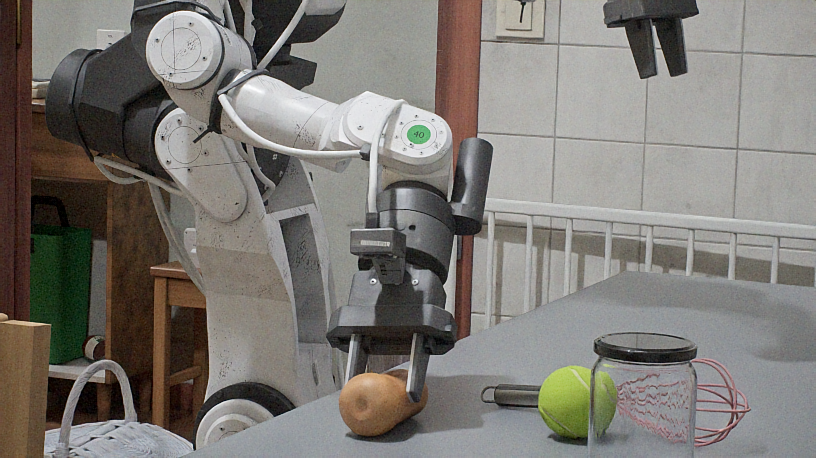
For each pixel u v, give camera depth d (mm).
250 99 2099
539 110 3407
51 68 5490
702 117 3308
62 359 5306
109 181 5099
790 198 3270
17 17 3892
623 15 2203
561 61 3384
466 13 3429
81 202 5463
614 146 3366
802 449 1929
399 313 1964
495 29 3411
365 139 2040
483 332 2480
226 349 2422
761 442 1952
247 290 2399
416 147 2033
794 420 2052
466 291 3482
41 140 5136
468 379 2200
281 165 2455
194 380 5306
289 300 2384
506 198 3444
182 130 2372
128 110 2432
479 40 3426
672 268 3353
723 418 2050
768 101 3266
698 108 3309
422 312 1958
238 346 2415
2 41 3834
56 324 5274
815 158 3249
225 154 2359
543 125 3407
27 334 1400
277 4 2314
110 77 2423
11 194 3922
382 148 2035
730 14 3274
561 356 2345
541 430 1972
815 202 3256
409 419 2001
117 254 5143
